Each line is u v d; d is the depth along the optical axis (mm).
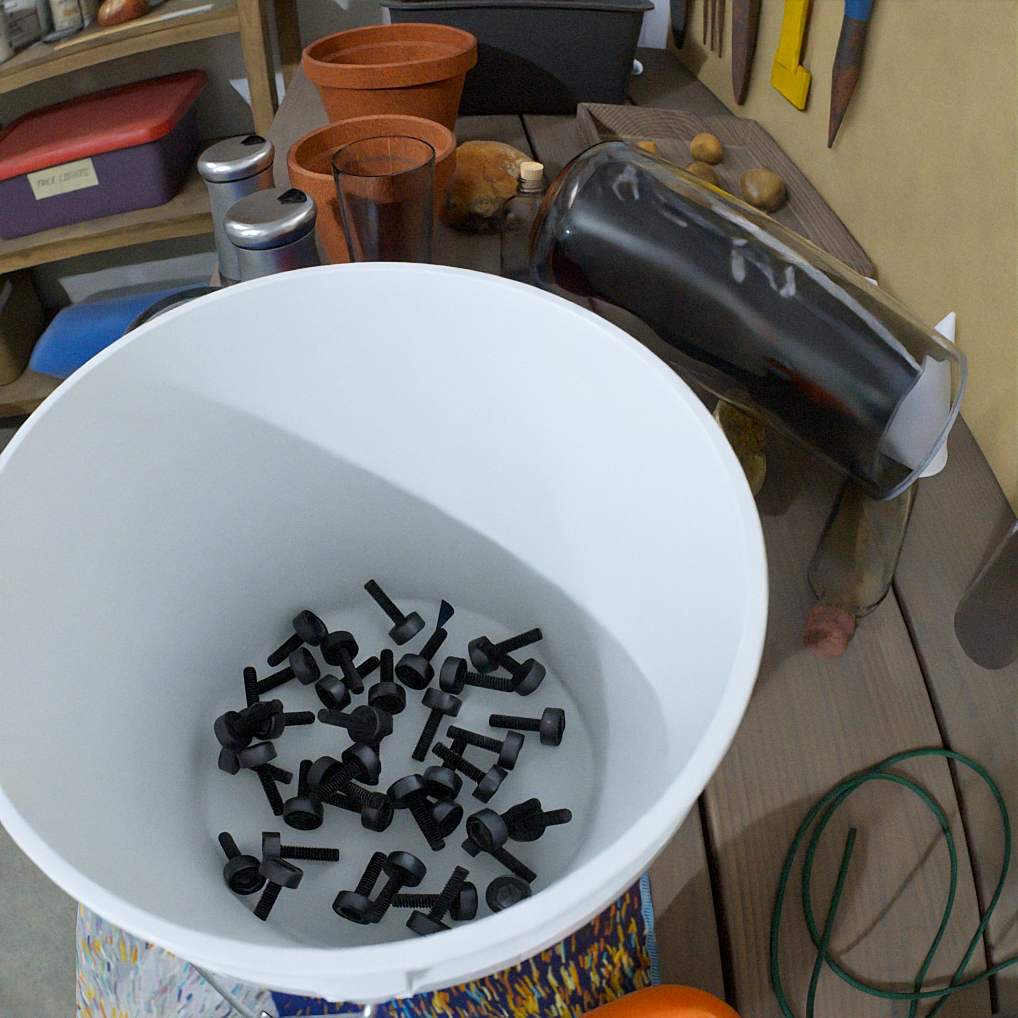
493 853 285
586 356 223
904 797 303
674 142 703
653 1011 182
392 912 280
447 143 479
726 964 271
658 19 1021
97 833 170
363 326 249
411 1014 257
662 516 221
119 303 1547
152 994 255
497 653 332
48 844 123
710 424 188
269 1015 253
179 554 279
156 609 276
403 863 276
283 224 380
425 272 230
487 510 306
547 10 641
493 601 351
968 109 367
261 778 301
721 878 290
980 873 272
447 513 317
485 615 363
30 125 1278
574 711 335
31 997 893
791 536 401
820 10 520
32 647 194
